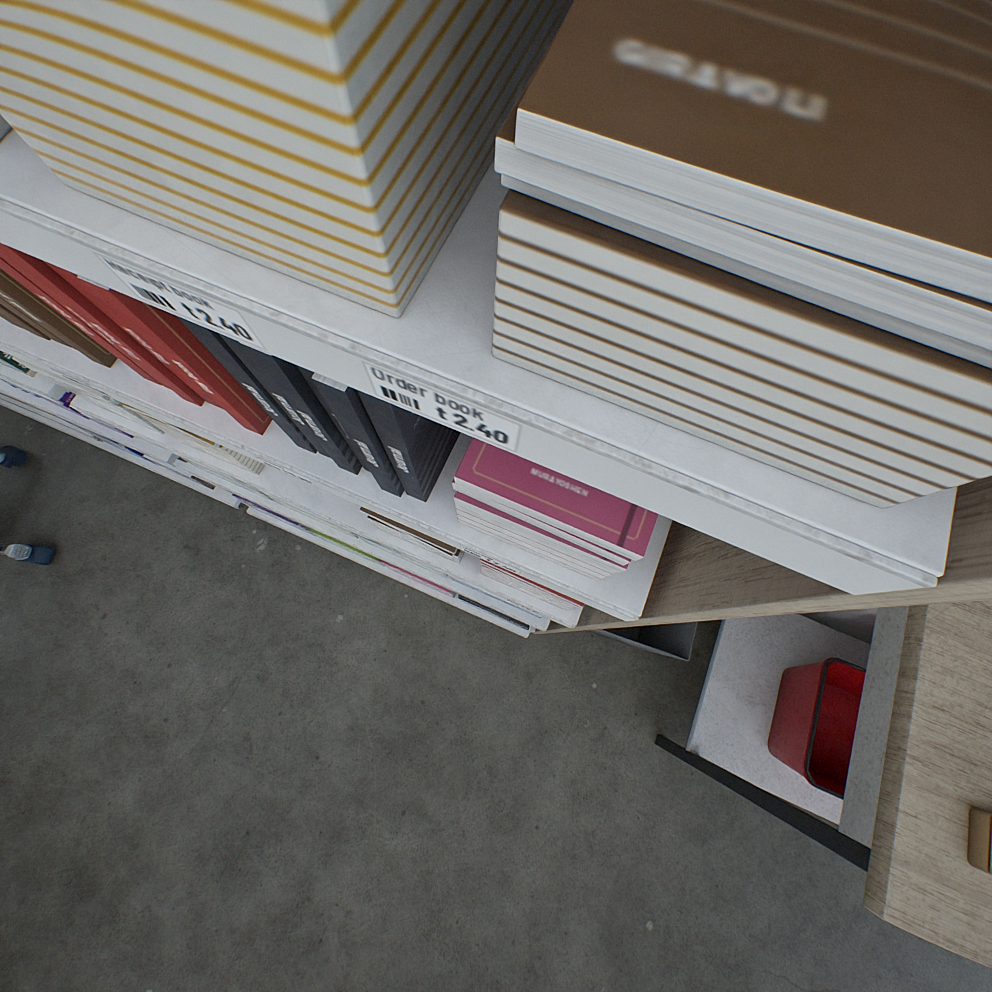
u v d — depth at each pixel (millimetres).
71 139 159
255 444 480
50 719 1392
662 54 93
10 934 1250
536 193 111
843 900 1326
